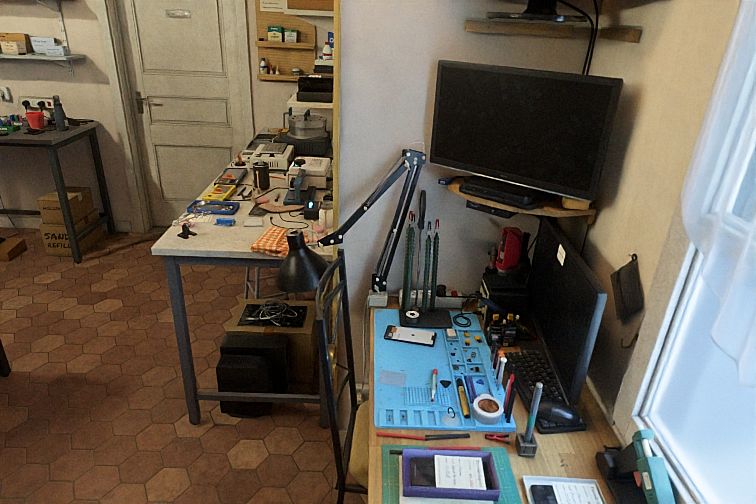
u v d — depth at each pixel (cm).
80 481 196.9
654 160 115.9
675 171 107.8
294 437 221.3
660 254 110.9
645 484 102.5
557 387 139.6
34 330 283.7
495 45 149.7
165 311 306.3
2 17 340.7
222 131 384.5
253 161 272.0
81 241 366.3
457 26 147.5
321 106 212.3
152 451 211.7
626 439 119.4
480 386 142.6
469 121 147.6
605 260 138.0
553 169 136.7
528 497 109.7
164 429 222.4
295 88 361.0
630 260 125.0
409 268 166.4
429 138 161.6
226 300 320.4
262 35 344.8
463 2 144.8
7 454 207.0
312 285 161.7
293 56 350.7
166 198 409.0
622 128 131.3
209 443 216.4
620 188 131.2
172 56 362.0
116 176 388.8
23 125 343.3
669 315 105.8
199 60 363.2
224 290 331.4
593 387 142.5
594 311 115.1
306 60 351.8
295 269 161.9
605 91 122.7
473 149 149.7
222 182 246.9
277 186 252.5
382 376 144.7
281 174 270.5
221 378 222.2
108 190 393.6
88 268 350.7
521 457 120.8
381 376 144.7
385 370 147.2
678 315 104.6
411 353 155.0
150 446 213.7
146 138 386.6
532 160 139.6
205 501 191.2
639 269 120.7
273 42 340.0
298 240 160.9
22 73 356.2
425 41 149.3
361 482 148.2
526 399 136.2
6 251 353.0
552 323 143.6
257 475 203.1
